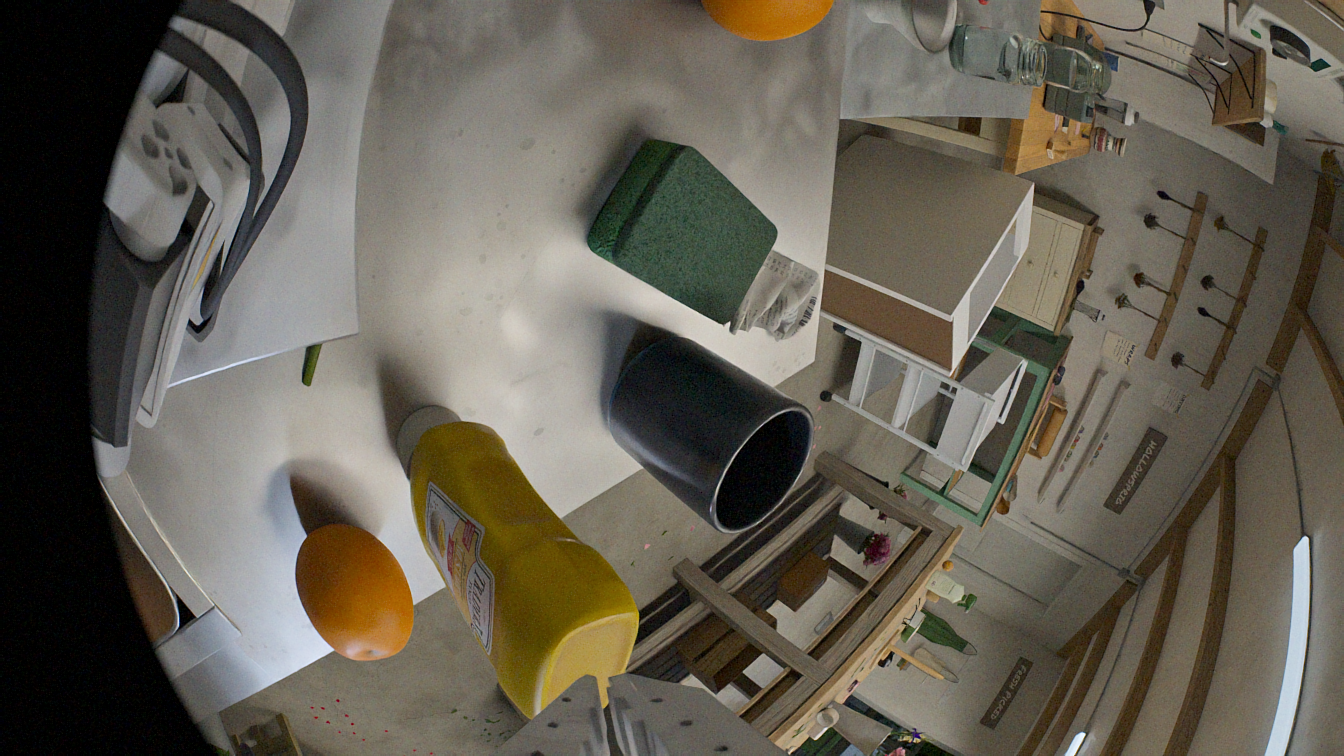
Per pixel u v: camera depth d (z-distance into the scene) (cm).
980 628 500.4
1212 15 57.6
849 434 309.2
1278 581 122.0
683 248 24.6
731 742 5.9
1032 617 468.5
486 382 22.1
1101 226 303.3
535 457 26.2
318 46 8.3
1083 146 187.0
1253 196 206.8
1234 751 66.6
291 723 56.2
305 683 69.4
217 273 6.5
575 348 25.8
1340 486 95.7
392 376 17.7
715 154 27.6
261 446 12.0
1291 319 206.2
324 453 15.3
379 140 13.4
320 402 14.7
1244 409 254.0
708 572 246.0
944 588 224.2
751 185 30.9
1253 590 145.0
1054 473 389.6
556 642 11.2
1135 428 333.6
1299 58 25.3
